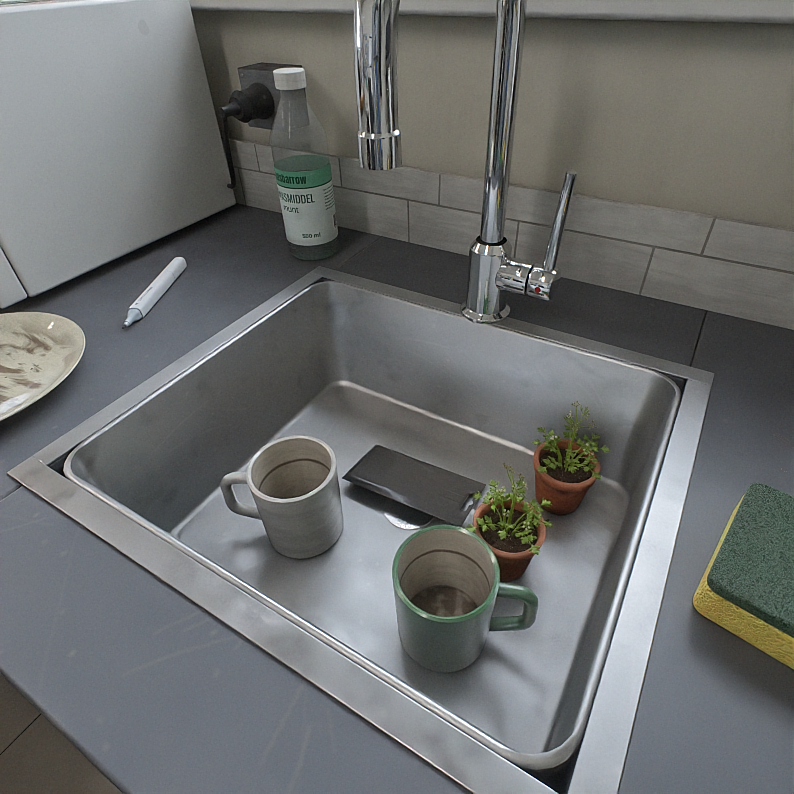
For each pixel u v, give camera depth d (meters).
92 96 0.572
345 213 0.731
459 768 0.248
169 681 0.283
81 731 0.265
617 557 0.408
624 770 0.247
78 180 0.587
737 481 0.377
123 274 0.652
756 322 0.533
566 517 0.540
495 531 0.470
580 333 0.527
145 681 0.283
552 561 0.502
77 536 0.356
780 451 0.398
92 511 0.369
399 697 0.272
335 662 0.286
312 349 0.653
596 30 0.480
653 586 0.315
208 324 0.558
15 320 0.542
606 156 0.536
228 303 0.591
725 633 0.295
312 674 0.282
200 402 0.517
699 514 0.356
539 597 0.474
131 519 0.365
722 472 0.384
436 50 0.562
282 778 0.248
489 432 0.628
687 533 0.345
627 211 0.539
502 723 0.398
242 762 0.253
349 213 0.727
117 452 0.451
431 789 0.243
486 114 0.573
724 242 0.509
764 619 0.273
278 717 0.268
